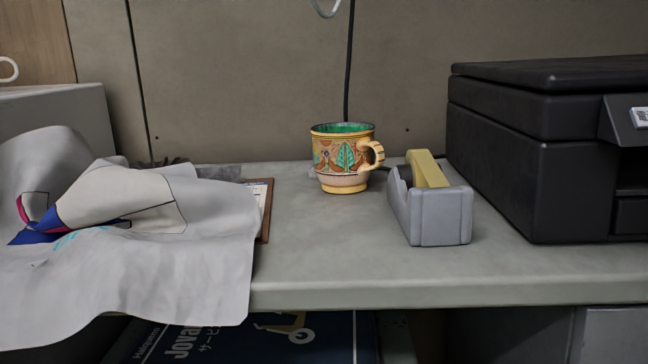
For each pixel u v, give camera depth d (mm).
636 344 378
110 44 752
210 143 798
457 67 646
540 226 405
